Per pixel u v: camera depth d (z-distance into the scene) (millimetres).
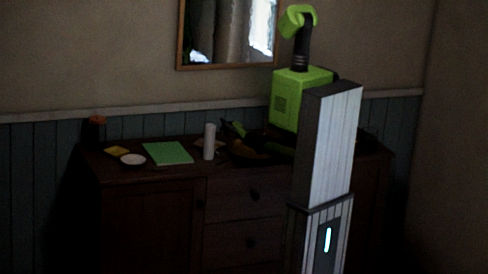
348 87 3173
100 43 3910
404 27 4501
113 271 3867
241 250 4082
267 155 4048
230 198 3955
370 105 4587
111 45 3933
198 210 3913
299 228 3235
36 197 4050
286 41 4267
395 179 4830
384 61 4529
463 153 4404
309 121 3114
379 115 4632
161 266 3954
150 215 3837
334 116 3143
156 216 3851
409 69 4607
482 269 4331
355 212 4271
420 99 4698
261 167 3945
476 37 4248
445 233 4587
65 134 3994
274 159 4028
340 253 3429
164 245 3920
